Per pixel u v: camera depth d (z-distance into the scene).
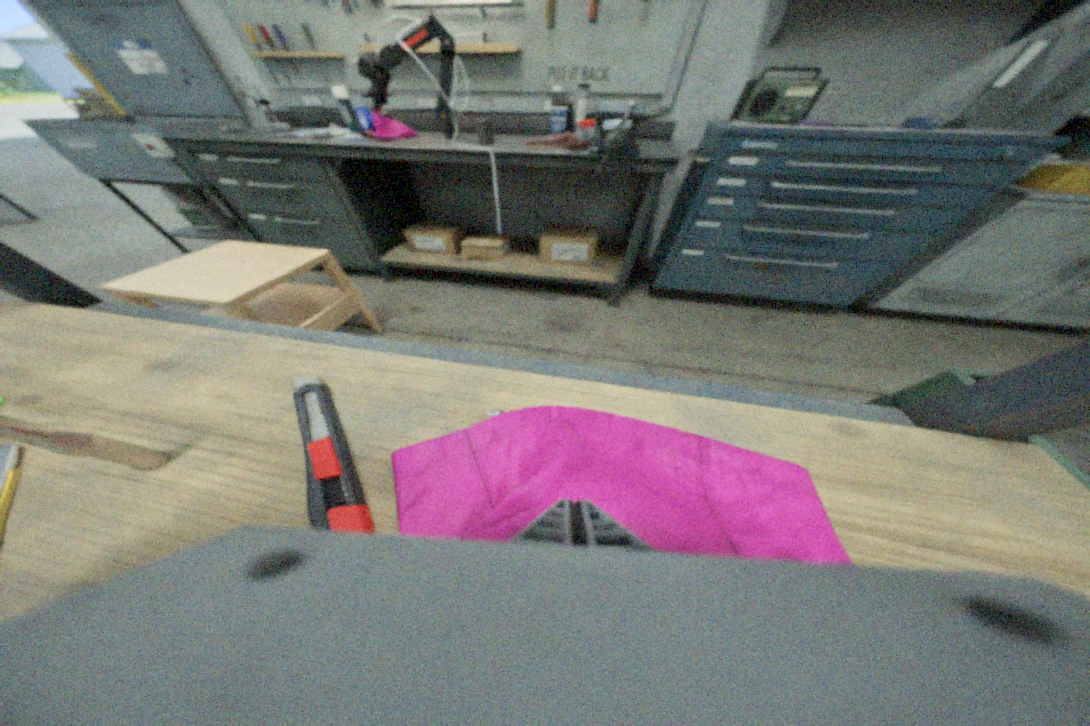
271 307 1.244
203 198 2.341
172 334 0.304
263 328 0.346
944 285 1.495
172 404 0.237
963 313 1.604
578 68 1.382
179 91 1.759
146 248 2.386
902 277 1.534
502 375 0.266
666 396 0.250
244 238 2.136
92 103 6.932
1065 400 0.182
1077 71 1.091
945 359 1.484
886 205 1.218
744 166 1.197
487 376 0.265
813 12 1.145
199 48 1.575
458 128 1.662
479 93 1.544
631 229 1.915
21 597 0.147
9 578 0.152
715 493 0.186
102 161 1.716
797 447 0.215
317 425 0.218
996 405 0.211
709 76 1.340
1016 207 1.181
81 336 0.300
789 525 0.170
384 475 0.195
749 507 0.179
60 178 4.154
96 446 0.167
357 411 0.234
